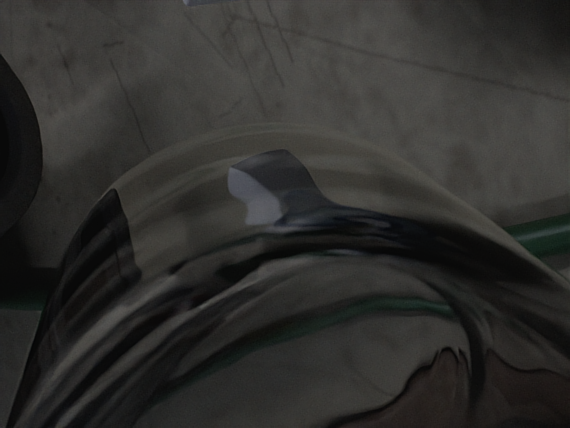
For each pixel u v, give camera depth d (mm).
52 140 247
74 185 245
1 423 269
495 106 194
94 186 243
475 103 196
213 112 224
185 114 227
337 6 206
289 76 214
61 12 239
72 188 246
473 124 197
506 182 195
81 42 238
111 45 234
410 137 203
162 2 226
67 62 241
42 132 248
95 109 239
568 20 186
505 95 193
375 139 207
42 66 245
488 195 198
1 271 261
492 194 197
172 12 225
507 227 194
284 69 214
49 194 250
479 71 195
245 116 220
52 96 244
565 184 190
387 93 204
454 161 200
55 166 247
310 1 209
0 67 224
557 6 186
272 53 215
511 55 191
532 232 190
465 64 196
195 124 227
